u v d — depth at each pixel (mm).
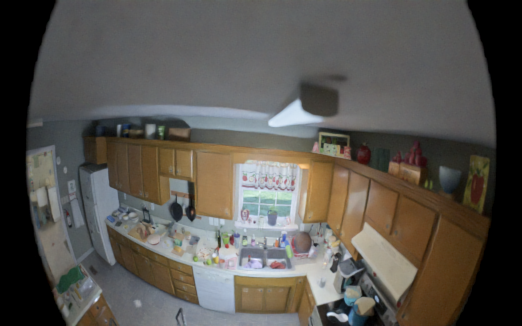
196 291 1832
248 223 2355
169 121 2208
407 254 610
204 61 321
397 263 678
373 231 1064
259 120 2258
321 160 2026
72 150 1251
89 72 188
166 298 1805
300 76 383
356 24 141
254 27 199
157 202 2007
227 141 2269
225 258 1964
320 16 152
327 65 286
